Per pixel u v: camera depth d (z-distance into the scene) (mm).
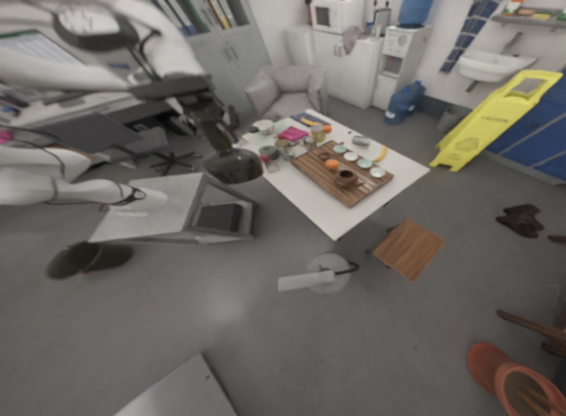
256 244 1295
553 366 862
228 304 1074
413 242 856
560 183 1508
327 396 833
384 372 873
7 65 276
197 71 325
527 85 1408
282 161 856
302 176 792
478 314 995
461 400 809
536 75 908
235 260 1231
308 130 1000
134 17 283
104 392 872
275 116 907
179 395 728
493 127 1178
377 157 816
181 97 304
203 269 1204
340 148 814
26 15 1192
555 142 1263
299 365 901
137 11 283
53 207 1579
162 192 834
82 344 988
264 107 1596
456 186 1534
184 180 874
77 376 910
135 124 2001
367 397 826
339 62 2023
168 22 308
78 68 334
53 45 1241
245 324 1012
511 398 687
